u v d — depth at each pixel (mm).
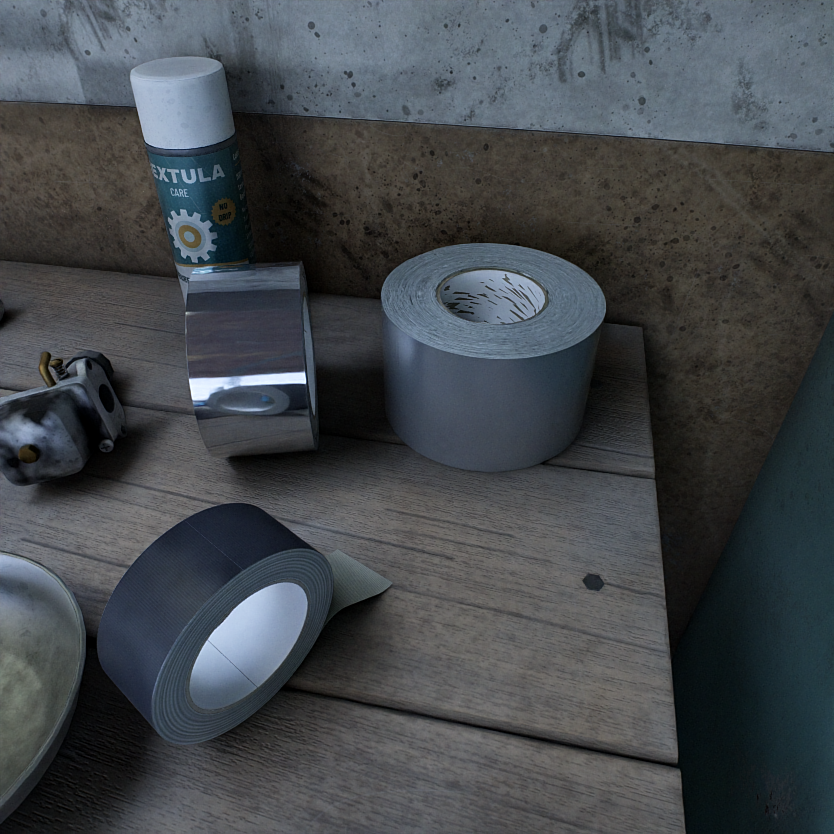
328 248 600
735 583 686
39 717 312
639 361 533
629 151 496
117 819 284
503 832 280
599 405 492
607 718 317
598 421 479
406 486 432
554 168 515
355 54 491
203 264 515
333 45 490
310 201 574
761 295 546
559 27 454
